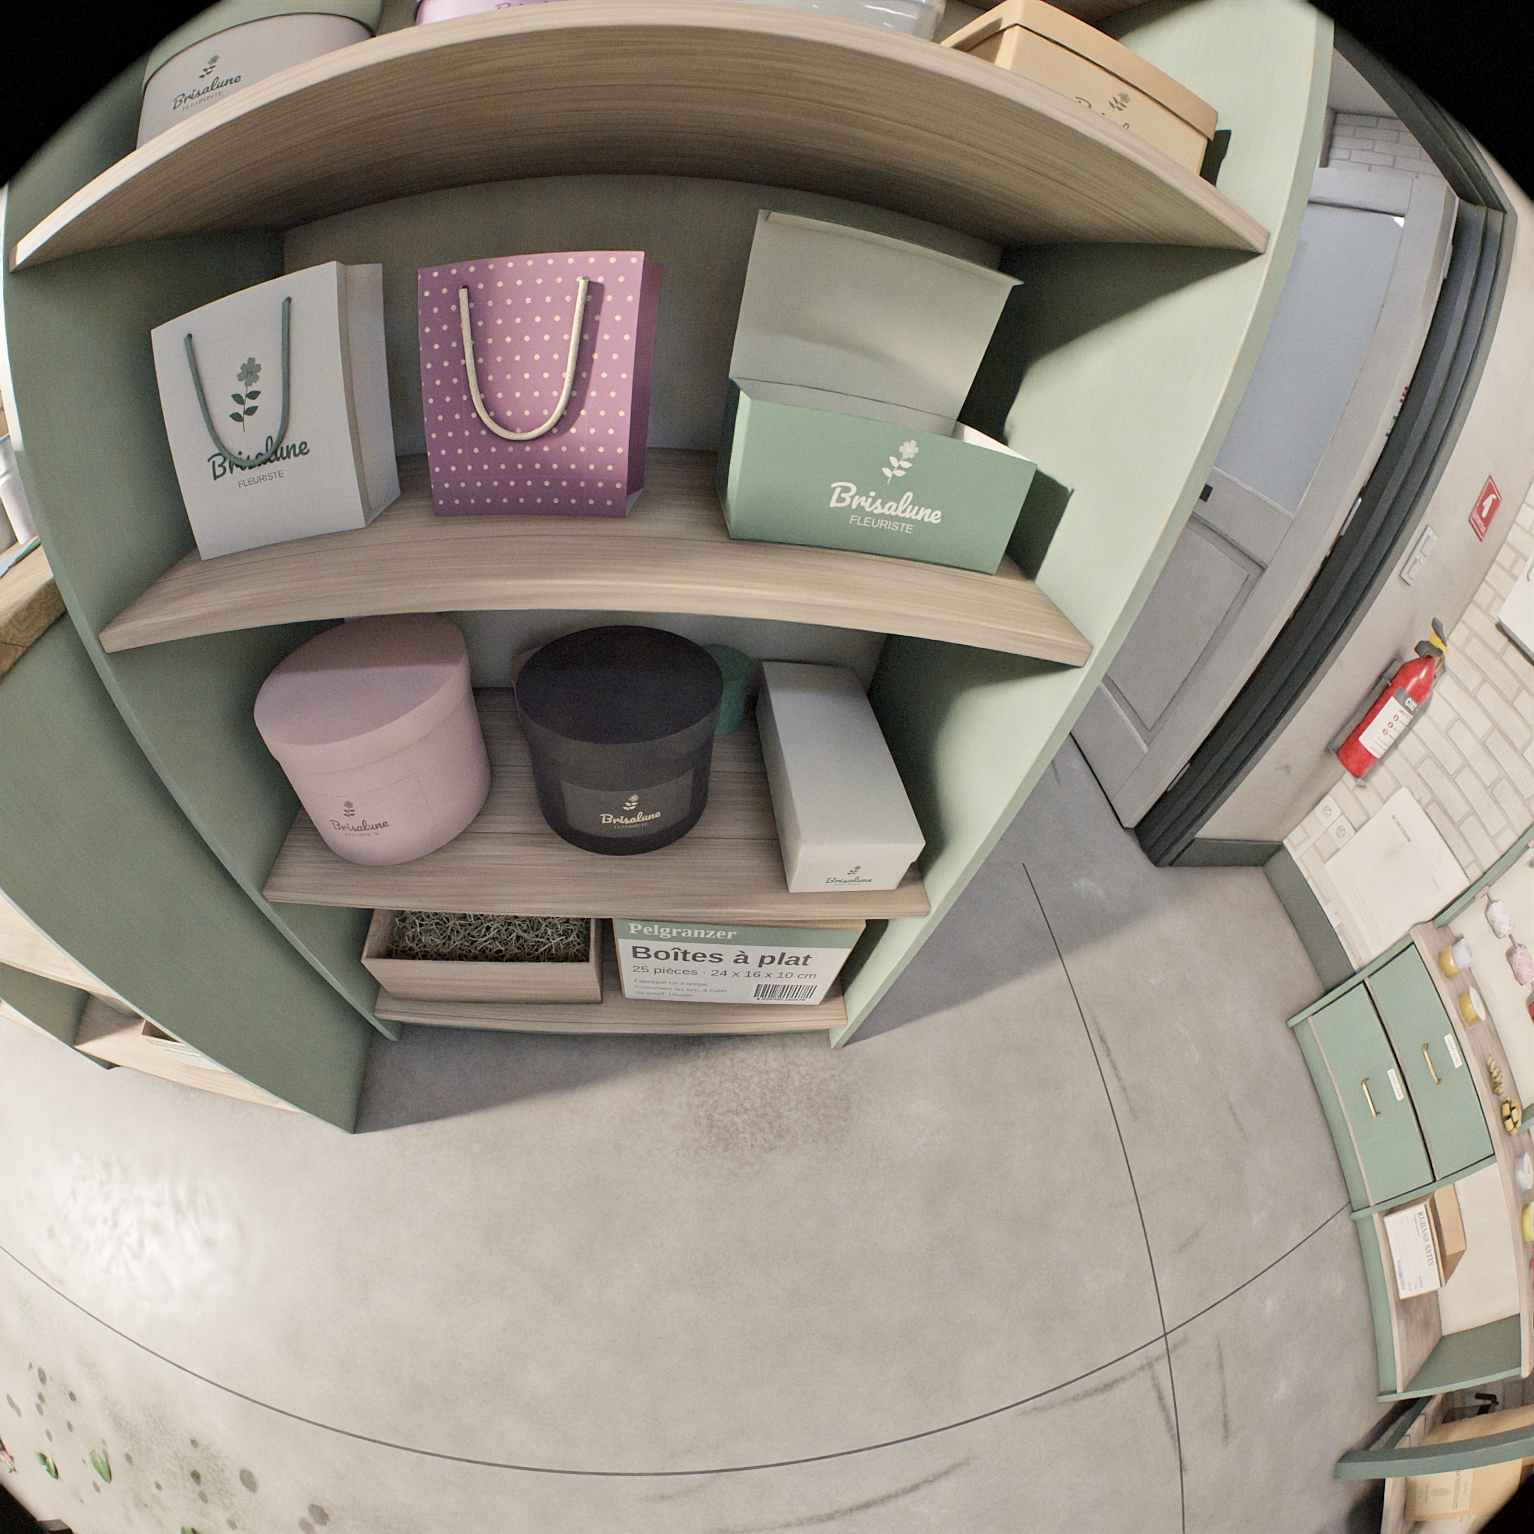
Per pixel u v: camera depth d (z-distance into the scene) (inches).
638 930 28.28
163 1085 26.11
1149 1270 29.43
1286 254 4.73
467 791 23.50
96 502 7.59
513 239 13.35
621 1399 22.41
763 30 3.00
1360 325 17.57
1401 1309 19.30
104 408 6.24
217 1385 14.15
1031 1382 24.37
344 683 18.76
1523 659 21.23
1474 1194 20.08
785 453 12.98
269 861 20.77
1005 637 14.34
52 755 9.12
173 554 11.99
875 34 2.98
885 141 7.34
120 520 8.91
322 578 11.52
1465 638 28.54
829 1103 36.95
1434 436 16.36
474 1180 29.59
